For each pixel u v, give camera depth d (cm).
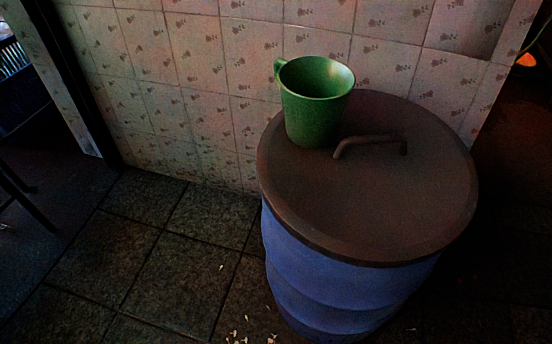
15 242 94.6
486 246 107.1
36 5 77.4
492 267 101.1
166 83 88.6
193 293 90.2
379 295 51.5
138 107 98.1
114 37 80.8
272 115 88.5
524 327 86.3
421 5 60.2
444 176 52.3
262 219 65.9
